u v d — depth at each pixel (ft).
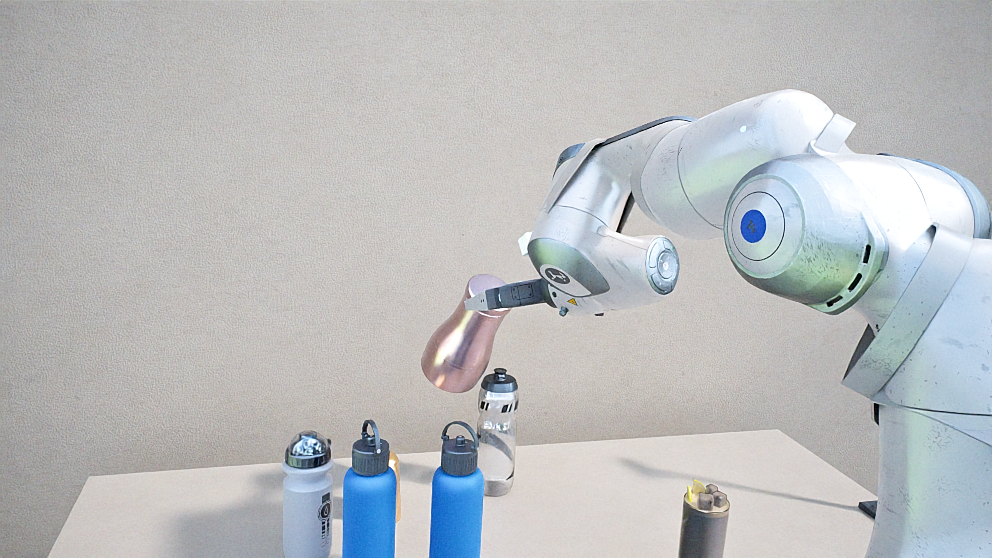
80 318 4.786
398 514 4.318
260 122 4.784
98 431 4.970
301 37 4.732
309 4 4.701
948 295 1.607
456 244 5.282
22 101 4.442
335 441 5.390
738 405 6.180
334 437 5.381
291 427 5.286
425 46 4.928
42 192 4.574
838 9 5.598
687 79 5.429
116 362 4.899
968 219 1.891
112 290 4.794
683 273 5.779
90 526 4.125
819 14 5.569
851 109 5.815
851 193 1.701
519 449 5.309
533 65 5.131
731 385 6.119
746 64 5.516
